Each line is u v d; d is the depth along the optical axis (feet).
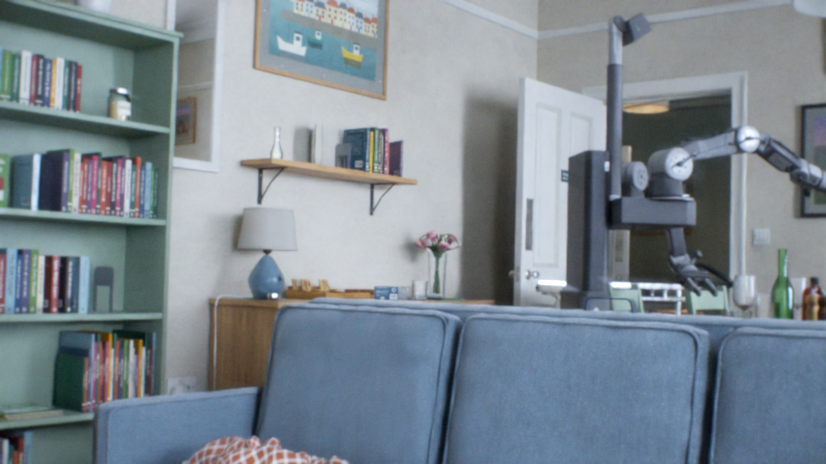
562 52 19.951
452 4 17.927
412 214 17.025
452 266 17.949
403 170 16.834
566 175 18.193
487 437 6.929
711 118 27.248
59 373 11.262
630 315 7.015
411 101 17.017
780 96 17.141
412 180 15.973
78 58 11.712
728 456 5.918
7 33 10.985
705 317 6.685
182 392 12.946
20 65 10.484
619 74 10.476
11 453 10.222
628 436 6.329
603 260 10.071
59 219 10.934
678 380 6.213
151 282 11.868
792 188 16.933
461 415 7.138
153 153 11.975
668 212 9.829
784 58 17.127
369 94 16.029
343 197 15.630
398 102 16.735
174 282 12.997
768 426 5.781
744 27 17.606
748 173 17.433
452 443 7.150
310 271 15.033
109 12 12.206
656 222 9.807
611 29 10.523
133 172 11.580
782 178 17.050
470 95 18.426
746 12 17.595
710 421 6.527
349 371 7.921
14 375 11.041
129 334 11.831
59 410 10.710
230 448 7.108
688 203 9.864
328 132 15.361
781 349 5.863
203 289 13.385
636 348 6.422
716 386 6.084
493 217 19.021
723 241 26.855
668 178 9.751
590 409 6.542
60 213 10.629
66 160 10.873
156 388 11.707
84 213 11.054
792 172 10.429
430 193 17.434
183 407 7.995
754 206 17.336
